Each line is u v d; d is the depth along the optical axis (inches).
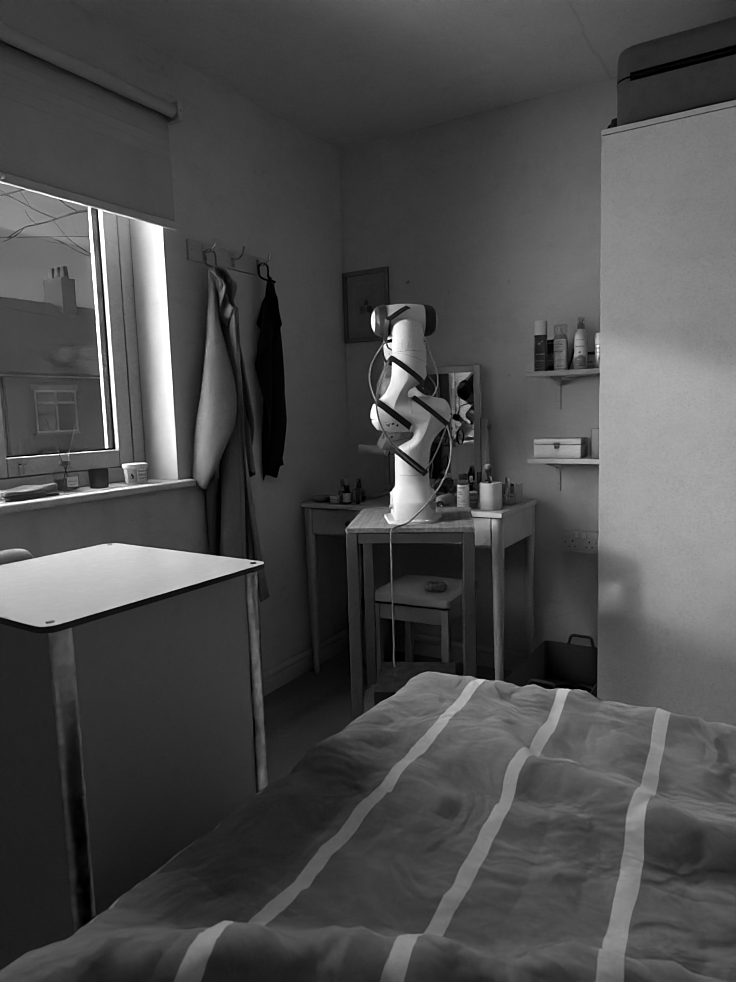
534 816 35.26
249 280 105.58
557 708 47.90
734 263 75.67
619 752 41.71
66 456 86.62
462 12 82.81
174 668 43.36
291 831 35.14
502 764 39.45
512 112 108.43
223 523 96.69
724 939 27.37
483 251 113.37
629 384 82.64
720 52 76.02
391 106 107.88
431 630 126.48
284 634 116.01
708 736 43.43
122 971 24.28
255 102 105.07
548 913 28.64
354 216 124.89
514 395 113.46
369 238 123.84
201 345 97.41
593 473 108.37
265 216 108.27
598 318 105.35
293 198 114.16
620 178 80.57
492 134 110.43
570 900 29.83
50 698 37.18
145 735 41.67
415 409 85.60
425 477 87.10
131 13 80.95
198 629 44.92
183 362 94.62
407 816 35.82
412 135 117.41
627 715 46.22
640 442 82.75
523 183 108.81
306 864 32.53
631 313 81.62
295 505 117.43
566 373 101.02
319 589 124.39
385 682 89.96
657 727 44.34
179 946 24.92
